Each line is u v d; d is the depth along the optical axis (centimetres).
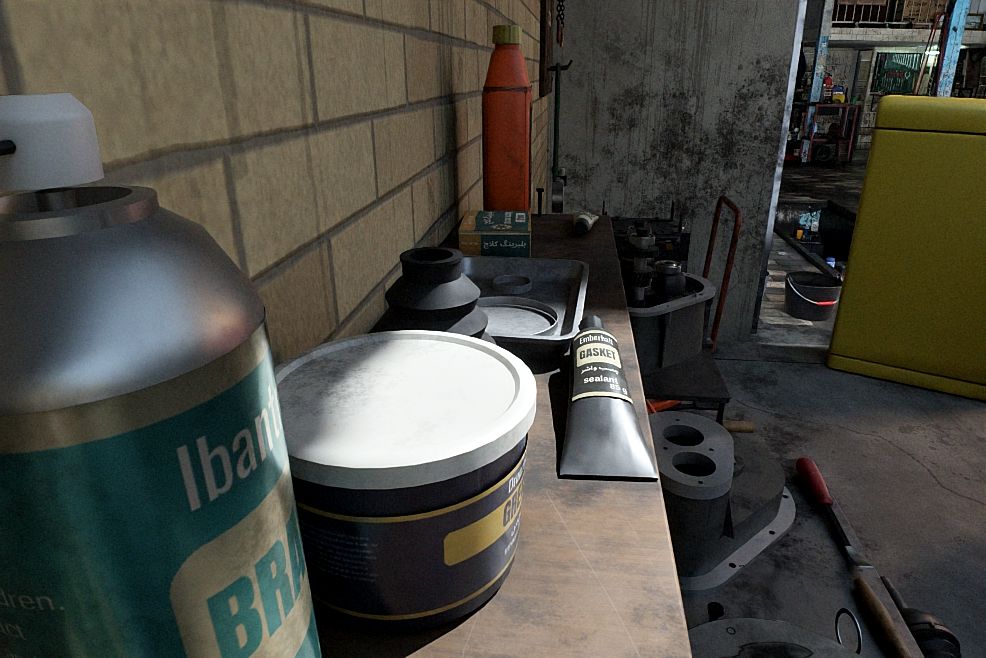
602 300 56.6
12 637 10.7
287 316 35.9
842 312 302.2
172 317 10.2
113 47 21.2
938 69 612.1
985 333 271.9
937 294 277.7
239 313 11.4
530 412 22.6
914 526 204.1
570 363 40.5
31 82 18.0
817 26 979.6
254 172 31.4
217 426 10.9
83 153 10.3
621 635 22.9
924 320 283.8
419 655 22.2
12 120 9.5
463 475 20.6
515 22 148.6
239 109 29.6
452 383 24.4
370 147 48.9
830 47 1236.3
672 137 311.6
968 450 244.8
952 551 192.6
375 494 19.8
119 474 9.8
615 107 309.7
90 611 10.4
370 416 22.1
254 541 12.2
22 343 9.0
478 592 23.4
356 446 20.3
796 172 930.6
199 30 26.1
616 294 58.1
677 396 127.8
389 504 20.1
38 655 10.7
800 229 725.2
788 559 81.4
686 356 143.4
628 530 28.3
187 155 25.8
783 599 75.2
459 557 21.9
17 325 9.0
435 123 70.6
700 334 145.0
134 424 9.7
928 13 935.5
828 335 354.6
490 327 50.0
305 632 14.6
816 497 90.8
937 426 262.1
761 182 314.1
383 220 53.1
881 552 193.2
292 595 13.8
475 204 101.4
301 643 14.4
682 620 23.5
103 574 10.2
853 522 206.7
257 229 32.0
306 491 20.6
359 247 47.5
